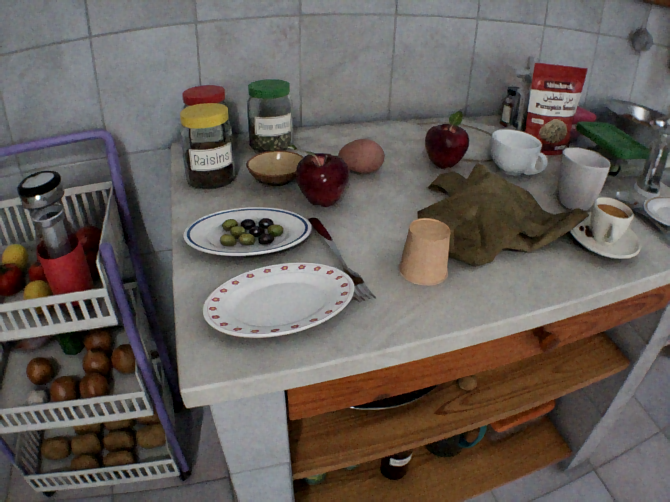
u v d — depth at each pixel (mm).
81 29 744
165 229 1035
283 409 569
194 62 853
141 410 884
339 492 1023
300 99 963
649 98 1246
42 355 1000
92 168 902
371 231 664
